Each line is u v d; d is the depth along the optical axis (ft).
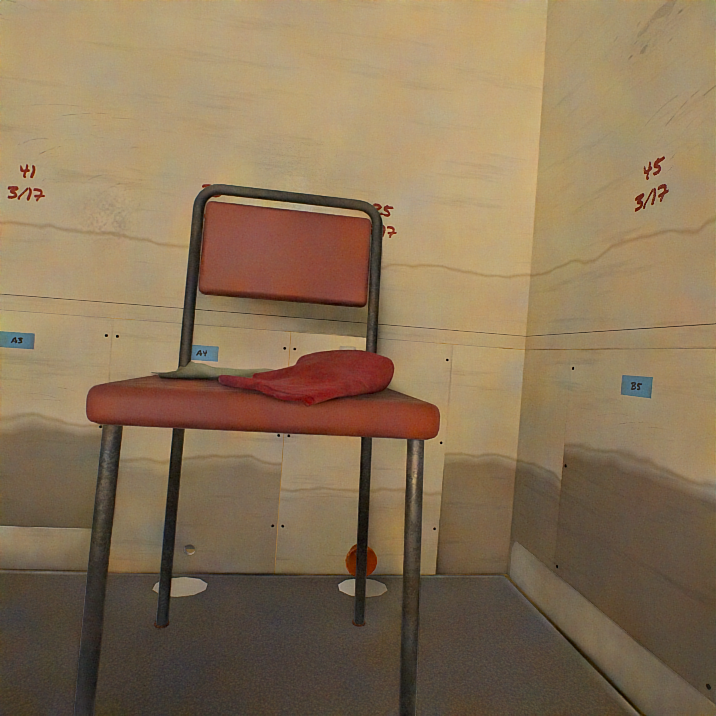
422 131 3.858
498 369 3.996
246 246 2.918
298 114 3.711
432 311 3.902
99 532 1.688
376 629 3.040
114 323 3.549
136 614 3.005
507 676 2.652
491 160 3.948
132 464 3.589
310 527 3.796
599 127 3.190
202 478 3.666
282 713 2.262
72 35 3.459
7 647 2.569
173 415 1.684
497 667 2.728
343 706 2.338
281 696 2.377
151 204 3.569
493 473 4.009
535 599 3.502
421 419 1.816
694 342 2.323
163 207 3.582
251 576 3.627
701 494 2.221
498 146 3.954
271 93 3.678
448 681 2.580
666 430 2.460
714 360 2.204
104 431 1.701
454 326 3.932
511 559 3.907
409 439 1.880
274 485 3.747
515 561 3.839
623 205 2.906
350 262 3.009
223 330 3.666
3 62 3.395
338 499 3.823
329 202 3.075
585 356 3.190
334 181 3.764
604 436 2.942
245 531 3.722
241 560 3.723
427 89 3.856
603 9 3.211
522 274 4.009
